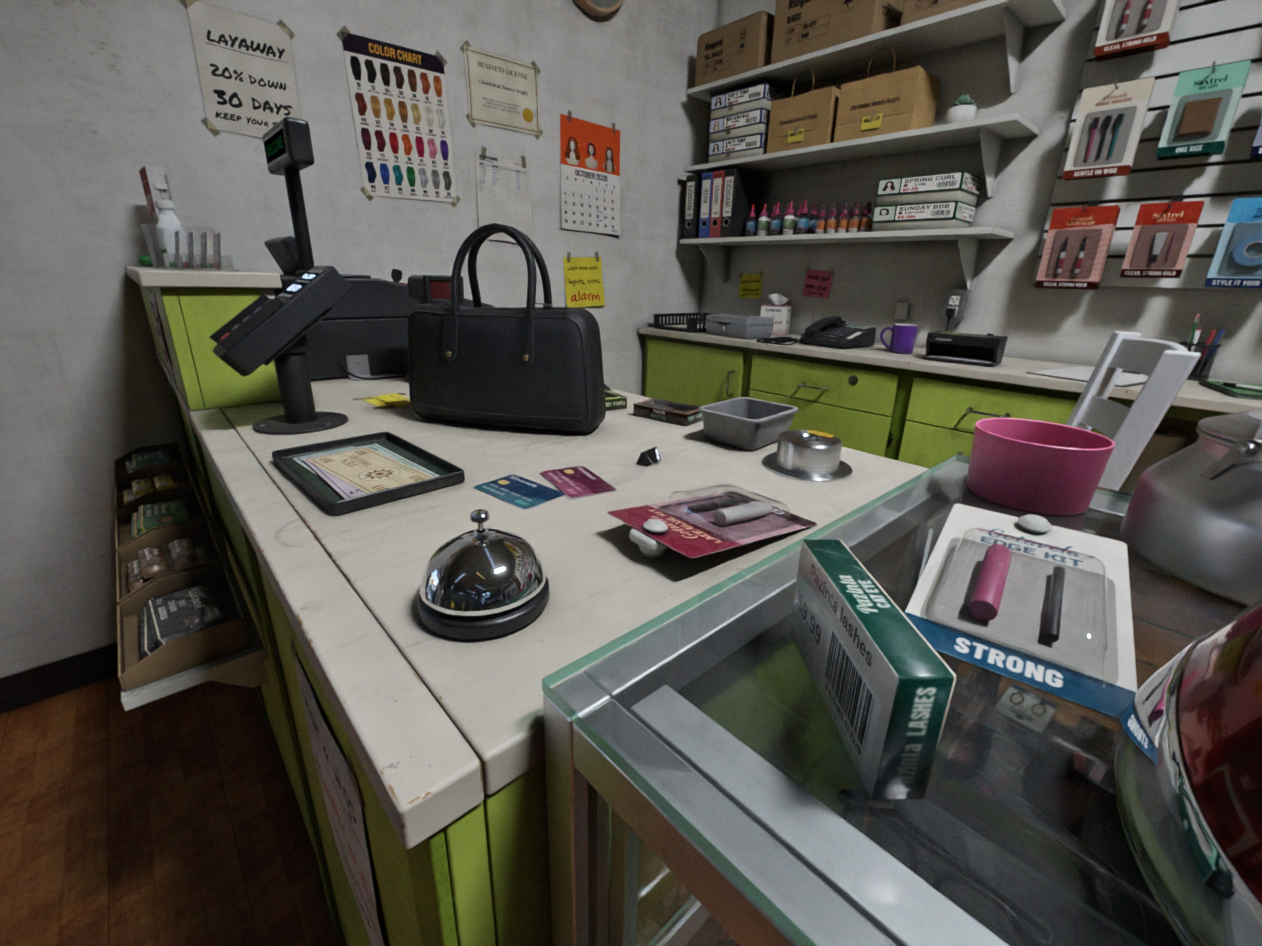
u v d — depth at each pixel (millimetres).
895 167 2015
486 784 252
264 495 522
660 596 375
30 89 1193
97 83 1256
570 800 257
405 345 1146
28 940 947
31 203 1235
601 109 2149
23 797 1199
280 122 905
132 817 1162
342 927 869
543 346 703
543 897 306
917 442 1739
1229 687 163
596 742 227
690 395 2424
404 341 1142
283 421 755
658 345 2508
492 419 749
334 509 479
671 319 2711
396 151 1701
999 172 1789
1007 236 1742
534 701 280
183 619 751
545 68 1956
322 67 1526
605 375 2515
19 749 1316
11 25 1155
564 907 290
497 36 1818
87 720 1404
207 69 1370
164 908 1000
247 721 1415
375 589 374
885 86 1799
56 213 1264
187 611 769
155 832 1133
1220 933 139
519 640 326
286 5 1442
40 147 1223
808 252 2332
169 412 1493
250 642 759
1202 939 144
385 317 1114
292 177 978
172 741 1350
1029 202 1748
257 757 1312
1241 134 1389
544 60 1946
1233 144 1402
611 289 2411
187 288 773
